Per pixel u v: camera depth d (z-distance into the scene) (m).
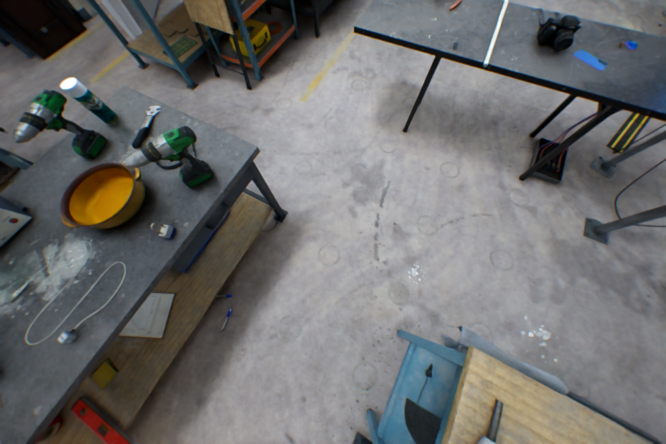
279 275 1.515
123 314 0.742
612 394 1.228
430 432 0.960
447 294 1.439
